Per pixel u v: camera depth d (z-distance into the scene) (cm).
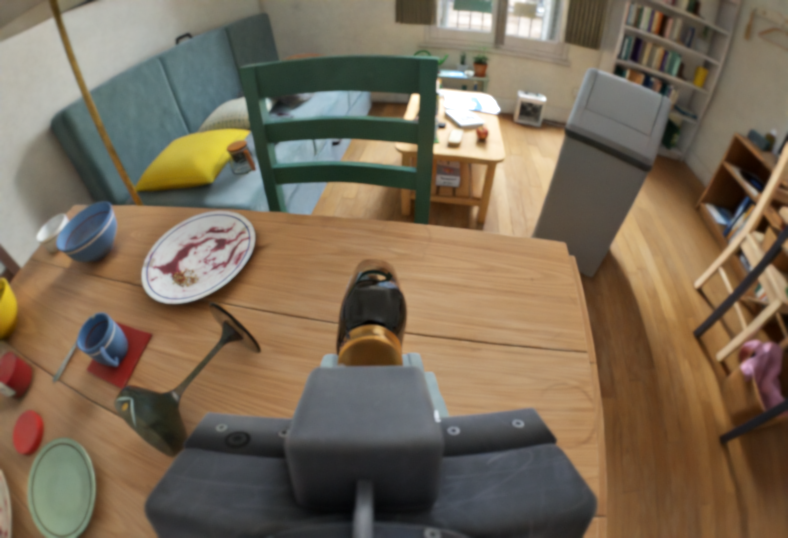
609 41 182.0
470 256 48.1
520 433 8.9
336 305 43.2
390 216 170.1
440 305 42.7
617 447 89.6
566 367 35.9
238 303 43.8
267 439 8.8
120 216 59.9
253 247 50.9
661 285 134.0
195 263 48.0
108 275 48.4
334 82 61.7
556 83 229.3
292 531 5.2
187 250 50.1
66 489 24.1
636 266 142.9
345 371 8.9
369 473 6.0
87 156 99.7
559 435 30.7
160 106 132.5
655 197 182.5
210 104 168.6
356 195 183.0
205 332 40.8
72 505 23.0
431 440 6.0
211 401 34.5
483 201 154.0
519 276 45.3
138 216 59.1
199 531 5.5
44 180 94.7
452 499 6.5
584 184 114.5
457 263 47.3
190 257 49.0
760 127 125.3
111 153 70.7
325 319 41.9
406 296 43.8
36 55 71.5
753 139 117.6
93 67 102.7
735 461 73.5
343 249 49.8
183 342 39.8
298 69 59.6
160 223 56.8
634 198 103.0
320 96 177.3
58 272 49.6
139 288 46.1
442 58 237.0
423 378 8.5
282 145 137.5
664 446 86.0
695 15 134.3
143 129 125.6
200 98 159.2
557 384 34.6
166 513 5.5
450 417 10.0
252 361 38.1
